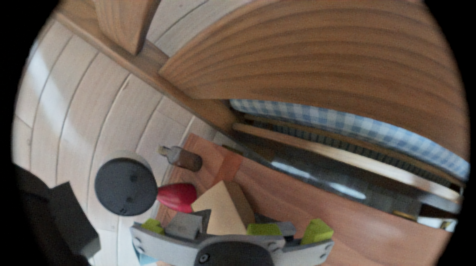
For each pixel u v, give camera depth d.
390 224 0.059
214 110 0.348
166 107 0.324
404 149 0.111
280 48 0.072
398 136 0.110
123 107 0.231
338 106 0.094
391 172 0.130
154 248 0.059
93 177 0.186
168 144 0.357
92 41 0.078
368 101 0.065
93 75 0.140
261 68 0.102
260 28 0.063
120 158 0.130
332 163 0.247
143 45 0.148
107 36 0.093
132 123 0.261
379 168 0.150
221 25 0.069
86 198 0.162
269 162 0.697
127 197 0.140
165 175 0.372
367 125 0.154
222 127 0.386
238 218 0.138
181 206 0.213
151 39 0.220
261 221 0.121
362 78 0.054
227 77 0.140
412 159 0.118
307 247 0.066
